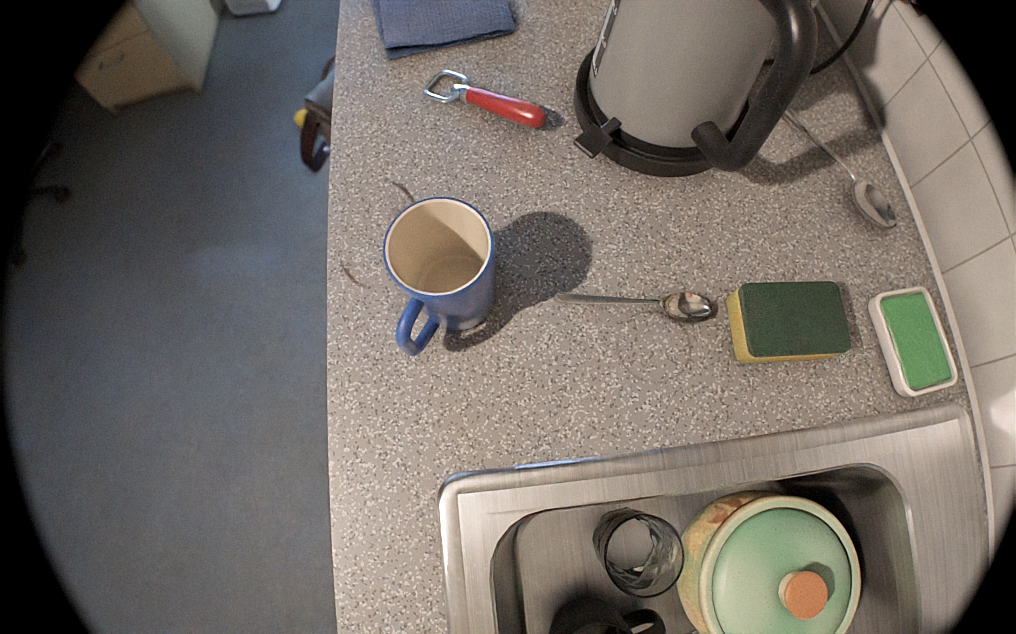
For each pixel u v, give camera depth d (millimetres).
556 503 362
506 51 482
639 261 418
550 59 479
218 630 1131
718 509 437
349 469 372
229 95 1586
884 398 384
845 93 473
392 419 382
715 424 380
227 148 1522
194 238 1432
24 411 1280
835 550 383
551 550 512
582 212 431
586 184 439
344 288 412
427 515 363
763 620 365
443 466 372
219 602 1151
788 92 274
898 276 415
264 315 1362
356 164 446
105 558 1171
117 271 1406
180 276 1398
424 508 364
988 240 347
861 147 453
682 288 411
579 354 396
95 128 1573
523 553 511
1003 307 338
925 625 329
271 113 1558
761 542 384
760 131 311
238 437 1268
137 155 1527
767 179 441
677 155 423
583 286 412
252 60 1630
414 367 393
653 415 382
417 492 367
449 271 409
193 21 1516
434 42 473
